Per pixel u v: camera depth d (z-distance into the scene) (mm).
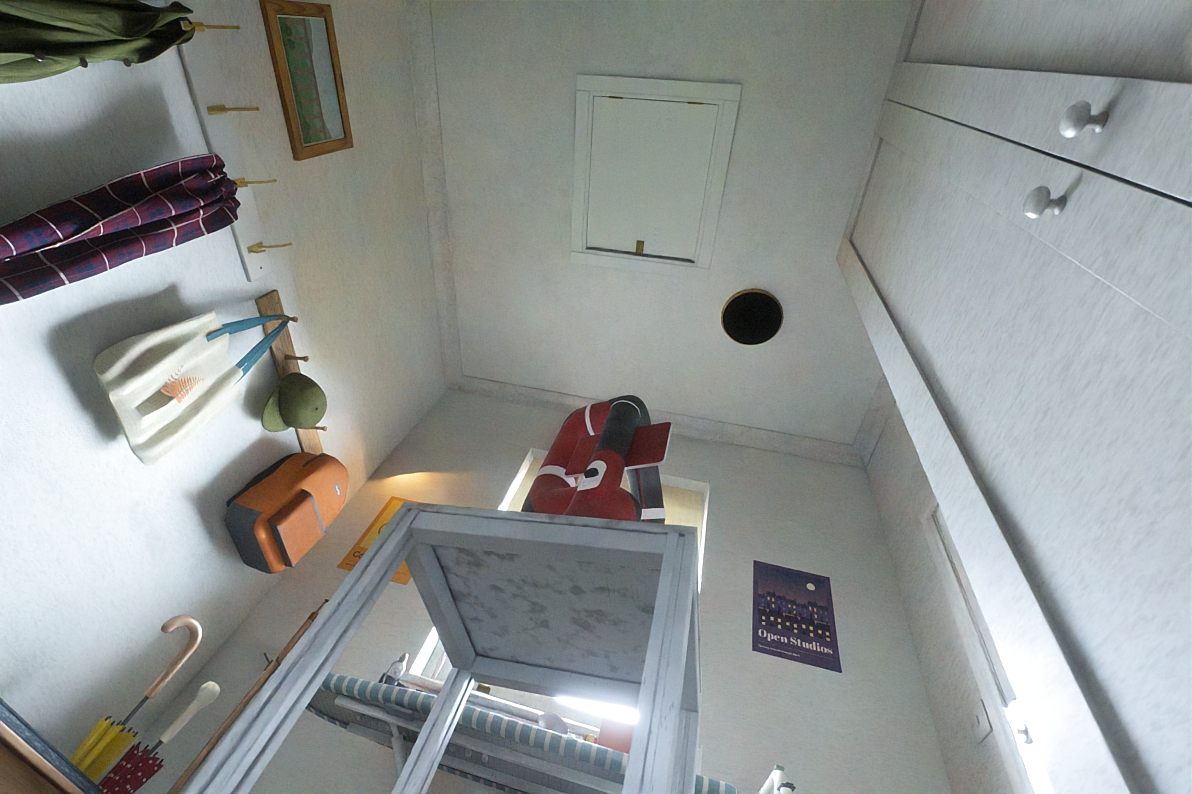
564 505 1213
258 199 1632
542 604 923
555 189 2455
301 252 1848
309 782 1477
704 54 2032
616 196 2390
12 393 1103
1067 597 469
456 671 1044
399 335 2564
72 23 964
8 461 1116
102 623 1378
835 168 2117
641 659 934
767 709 1695
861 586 2105
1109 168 498
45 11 916
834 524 2382
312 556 2130
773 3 1894
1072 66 592
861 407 2625
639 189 2349
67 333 1186
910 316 953
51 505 1213
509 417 2968
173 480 1517
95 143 1171
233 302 1612
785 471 2673
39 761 897
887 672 1809
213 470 1648
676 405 2899
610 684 980
